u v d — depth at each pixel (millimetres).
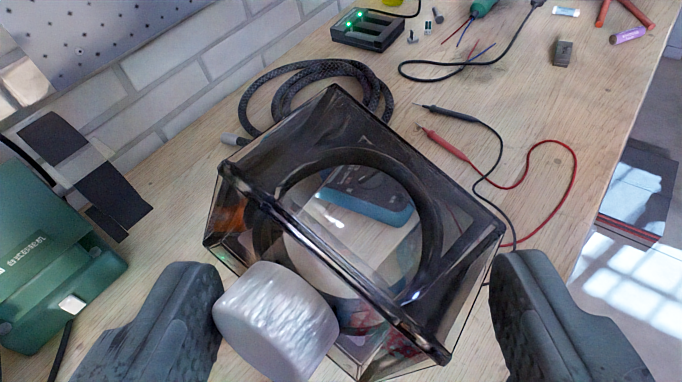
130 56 547
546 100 597
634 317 1177
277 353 88
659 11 720
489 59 680
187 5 559
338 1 864
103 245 459
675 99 1752
